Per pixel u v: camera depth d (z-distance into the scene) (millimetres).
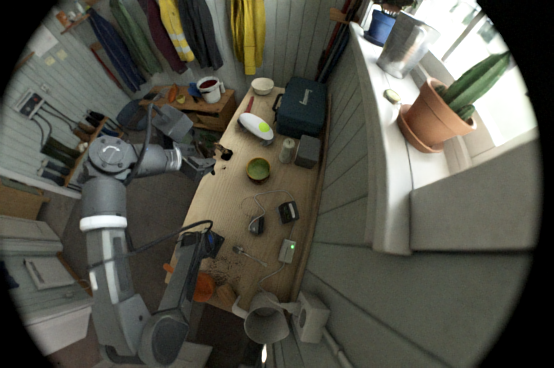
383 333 100
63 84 825
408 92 203
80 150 1154
